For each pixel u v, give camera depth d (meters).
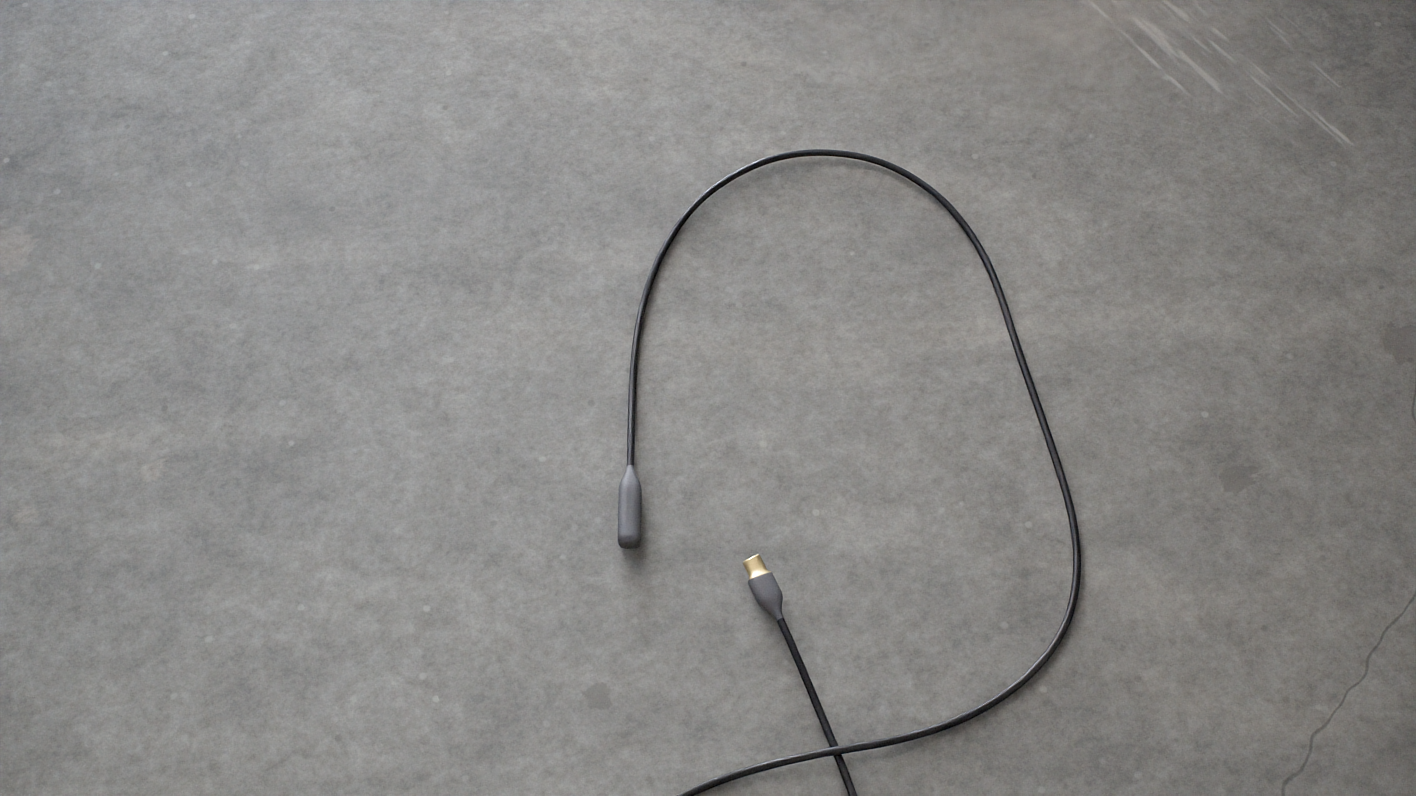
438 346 0.884
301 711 0.786
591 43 0.986
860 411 0.864
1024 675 0.789
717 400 0.867
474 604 0.812
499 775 0.771
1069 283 0.901
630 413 0.858
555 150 0.947
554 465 0.849
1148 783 0.767
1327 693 0.788
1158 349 0.881
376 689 0.792
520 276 0.905
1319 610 0.808
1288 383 0.870
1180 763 0.772
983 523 0.832
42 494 0.843
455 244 0.916
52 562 0.824
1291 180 0.934
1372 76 0.971
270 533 0.832
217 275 0.907
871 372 0.875
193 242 0.918
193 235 0.920
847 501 0.838
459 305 0.897
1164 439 0.855
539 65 0.978
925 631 0.804
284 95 0.968
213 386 0.873
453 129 0.955
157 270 0.909
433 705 0.788
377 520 0.835
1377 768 0.770
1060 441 0.854
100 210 0.929
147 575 0.821
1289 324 0.888
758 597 0.803
